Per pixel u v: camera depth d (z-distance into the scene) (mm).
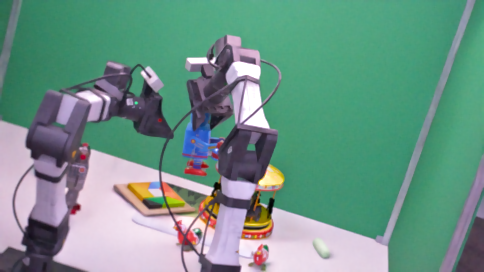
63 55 2815
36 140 1797
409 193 2756
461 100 2352
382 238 2865
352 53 2744
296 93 2788
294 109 2801
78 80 2831
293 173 2853
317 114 2799
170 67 2798
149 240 2418
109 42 2794
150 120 2166
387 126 2792
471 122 2118
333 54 2749
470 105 2201
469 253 3283
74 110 1819
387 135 2799
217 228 1982
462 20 2674
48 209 1915
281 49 2758
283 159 2844
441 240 2030
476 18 2534
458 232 1805
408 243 2476
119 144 2873
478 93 2146
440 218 2125
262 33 2750
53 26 2795
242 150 1924
